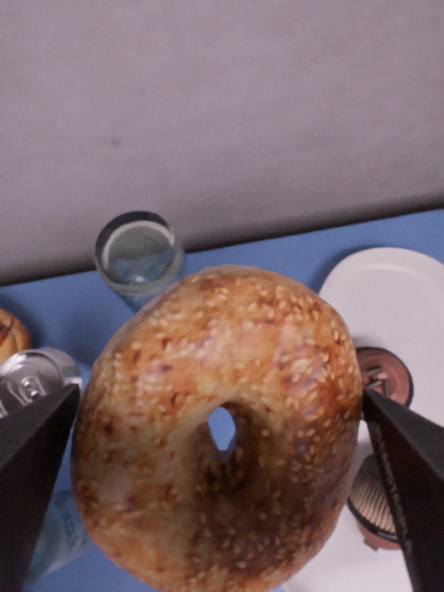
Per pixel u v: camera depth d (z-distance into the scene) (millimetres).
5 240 523
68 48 302
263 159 450
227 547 120
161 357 111
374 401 123
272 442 121
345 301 441
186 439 123
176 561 118
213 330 112
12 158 395
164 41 308
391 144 457
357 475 356
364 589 361
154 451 115
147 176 448
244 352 113
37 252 561
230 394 118
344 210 576
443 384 408
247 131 407
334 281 440
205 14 294
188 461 124
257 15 300
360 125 422
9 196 446
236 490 126
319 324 118
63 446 121
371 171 499
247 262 470
